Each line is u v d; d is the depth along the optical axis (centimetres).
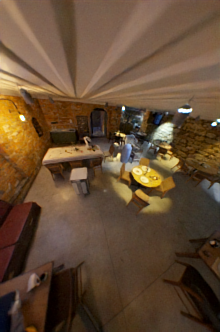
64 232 169.9
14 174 210.2
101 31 23.2
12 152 203.0
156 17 15.8
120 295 114.9
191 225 203.4
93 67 47.7
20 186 217.4
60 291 91.6
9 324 59.4
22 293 75.2
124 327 96.2
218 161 340.7
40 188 249.0
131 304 109.6
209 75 38.2
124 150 365.9
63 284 95.8
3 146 181.4
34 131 316.2
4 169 186.0
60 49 29.7
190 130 428.2
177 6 13.6
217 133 339.4
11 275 107.0
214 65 27.2
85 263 137.7
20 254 125.9
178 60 31.4
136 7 16.5
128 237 174.2
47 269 89.1
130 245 163.4
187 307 110.4
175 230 191.7
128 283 124.4
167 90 67.9
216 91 56.9
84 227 181.5
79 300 93.2
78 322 86.0
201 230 195.4
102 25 21.4
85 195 247.8
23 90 124.0
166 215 220.0
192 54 27.1
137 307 108.1
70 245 154.5
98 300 110.0
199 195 287.3
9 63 46.0
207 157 382.2
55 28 21.0
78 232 172.8
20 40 30.0
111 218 202.8
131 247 161.0
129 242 167.3
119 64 36.3
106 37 25.2
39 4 15.7
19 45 33.0
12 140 207.2
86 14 19.0
